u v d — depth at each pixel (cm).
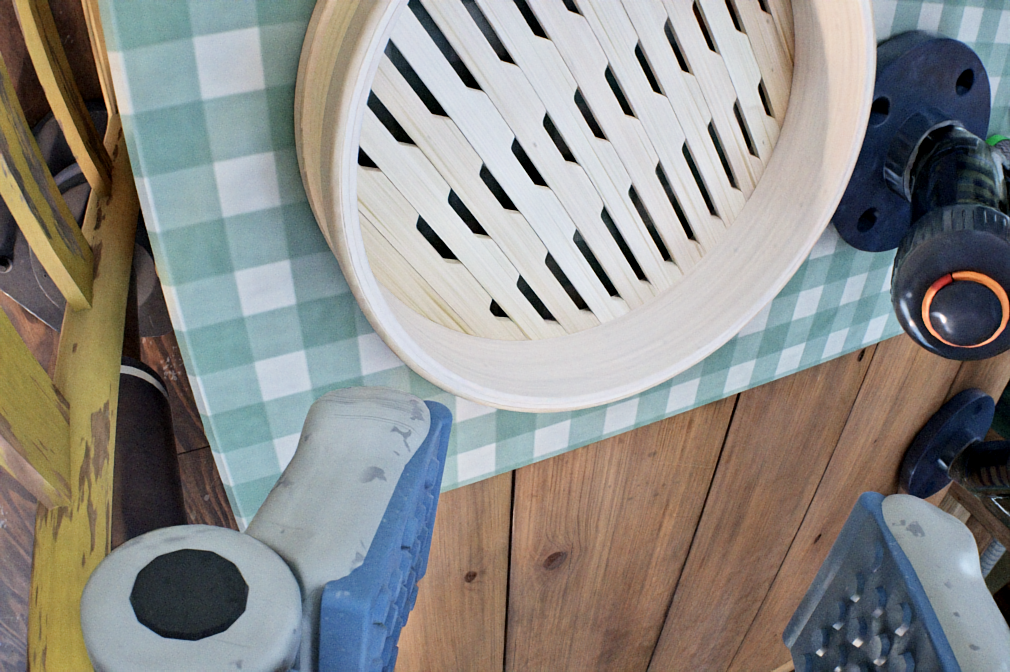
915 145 38.6
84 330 29.7
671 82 31.8
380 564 5.2
